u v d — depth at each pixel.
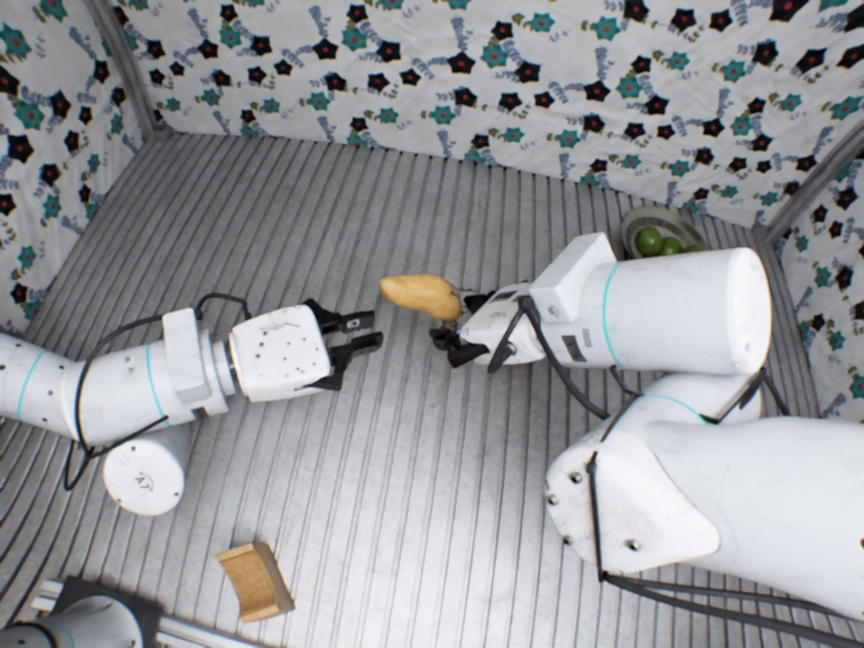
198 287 0.925
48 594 0.561
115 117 0.985
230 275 0.940
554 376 0.887
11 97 0.693
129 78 0.959
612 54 0.847
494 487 0.771
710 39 0.756
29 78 0.717
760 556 0.193
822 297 0.936
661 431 0.269
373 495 0.748
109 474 0.429
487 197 1.130
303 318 0.540
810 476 0.182
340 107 1.075
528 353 0.464
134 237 0.972
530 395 0.865
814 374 0.932
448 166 1.158
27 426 0.719
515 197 1.122
